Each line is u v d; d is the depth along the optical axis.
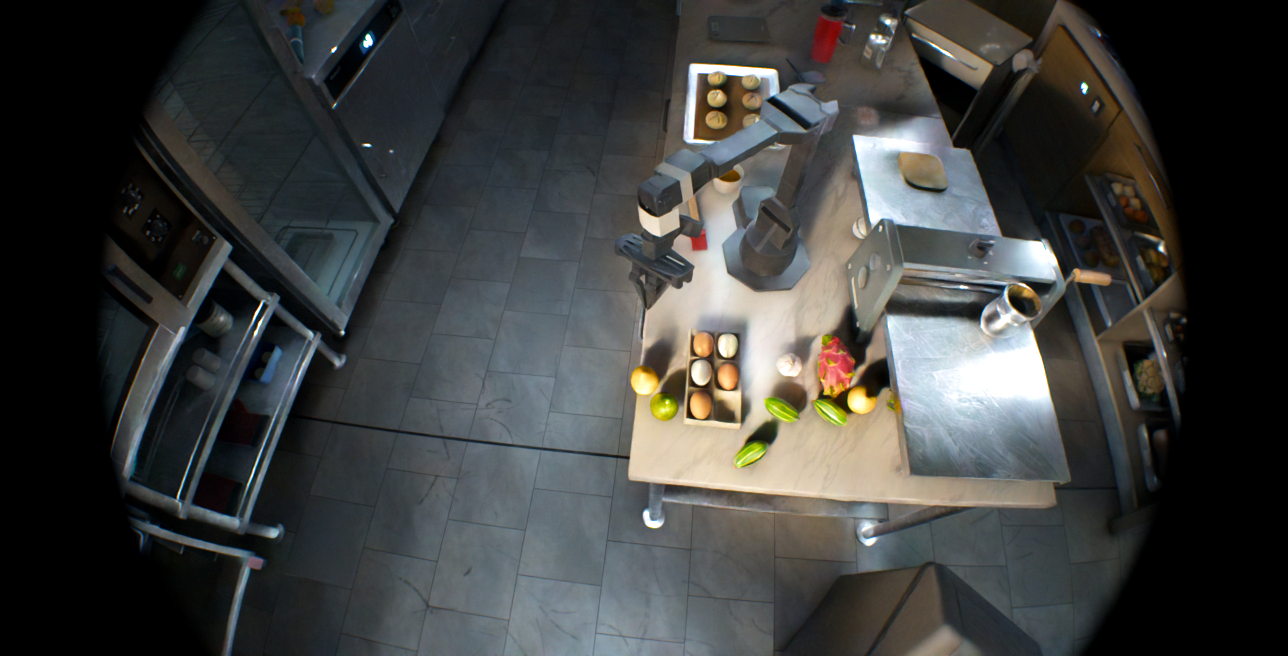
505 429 1.873
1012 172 2.580
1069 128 2.048
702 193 1.283
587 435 1.859
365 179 1.997
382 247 2.314
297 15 1.722
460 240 2.342
